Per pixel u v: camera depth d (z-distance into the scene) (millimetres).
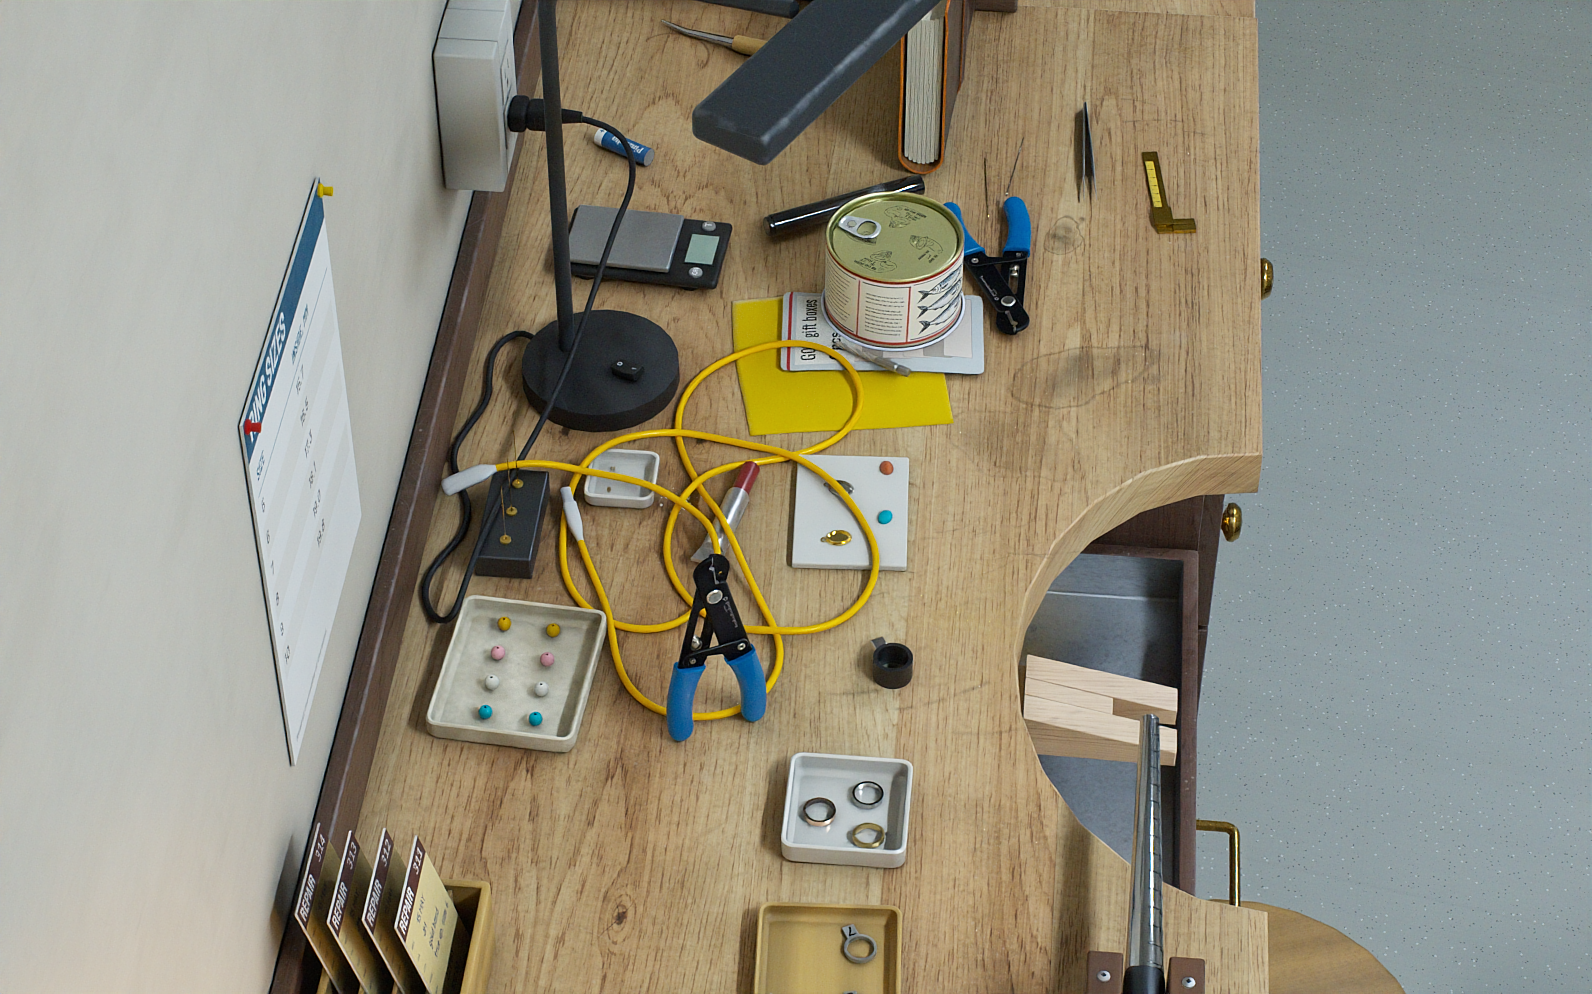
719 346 2510
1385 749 3444
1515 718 3474
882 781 2197
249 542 1882
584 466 2396
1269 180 4111
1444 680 3513
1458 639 3555
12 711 1452
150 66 1609
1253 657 3537
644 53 2772
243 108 1802
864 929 2109
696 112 2053
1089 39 2784
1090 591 2663
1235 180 2650
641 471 2409
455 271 2481
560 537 2358
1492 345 3892
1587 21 4344
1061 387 2476
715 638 2294
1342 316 3929
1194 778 2466
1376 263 3998
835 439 2430
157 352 1656
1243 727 3466
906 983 2082
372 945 2029
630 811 2183
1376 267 3993
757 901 2129
